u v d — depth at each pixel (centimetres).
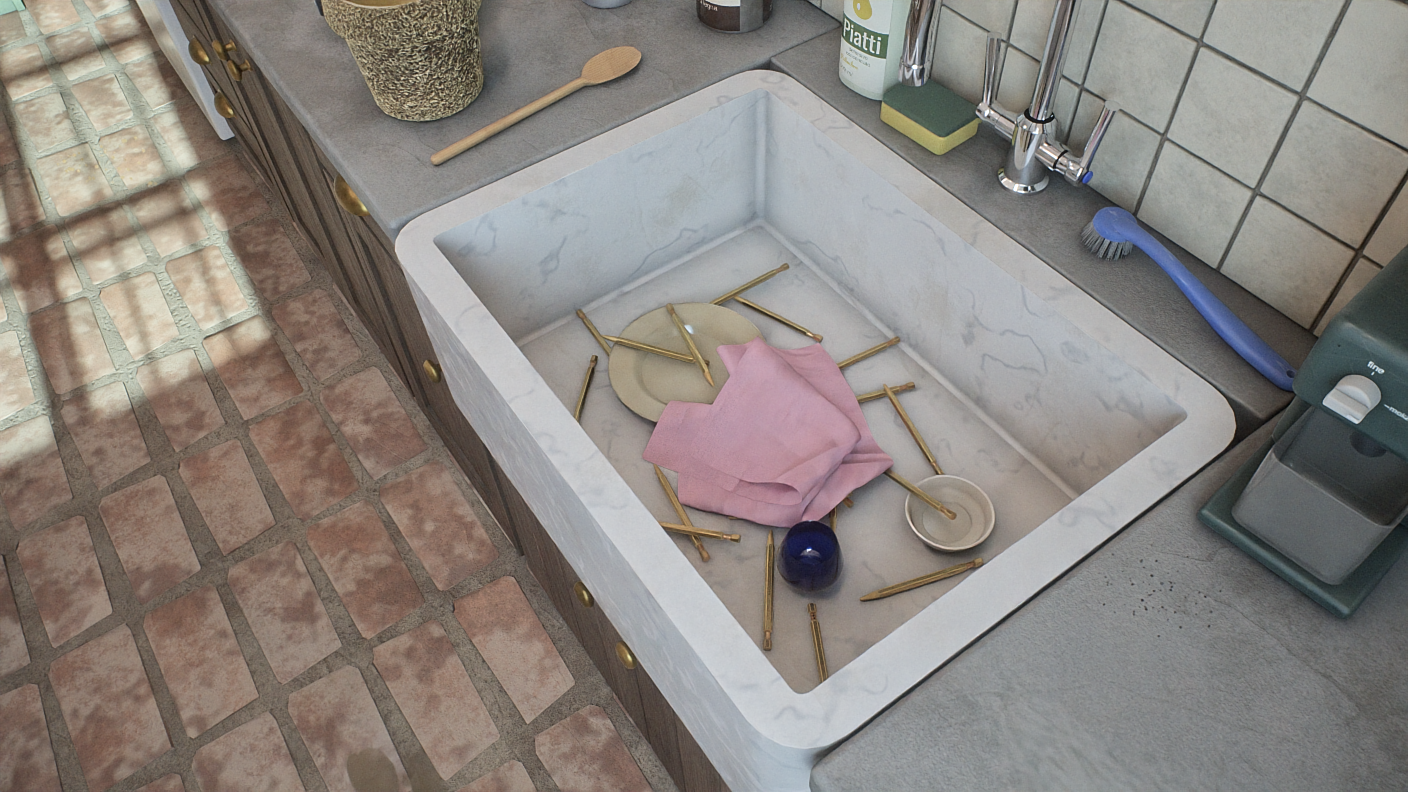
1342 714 71.6
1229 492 80.9
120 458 203.0
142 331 224.9
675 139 118.8
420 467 199.0
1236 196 93.1
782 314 125.9
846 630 99.0
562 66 125.5
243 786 160.9
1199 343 93.6
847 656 97.3
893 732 71.9
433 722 166.5
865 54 114.8
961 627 77.0
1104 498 83.7
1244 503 80.2
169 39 245.0
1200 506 82.7
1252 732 71.0
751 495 108.1
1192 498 83.2
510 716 166.9
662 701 124.0
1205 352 92.9
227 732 166.9
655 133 116.7
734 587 102.4
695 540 105.1
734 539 103.5
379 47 110.3
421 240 106.6
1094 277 99.4
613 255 124.8
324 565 185.8
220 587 184.0
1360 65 78.5
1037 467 110.2
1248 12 83.9
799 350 121.6
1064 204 106.3
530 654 173.4
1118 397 95.6
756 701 73.9
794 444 110.2
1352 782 68.7
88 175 260.7
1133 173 101.7
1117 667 74.3
